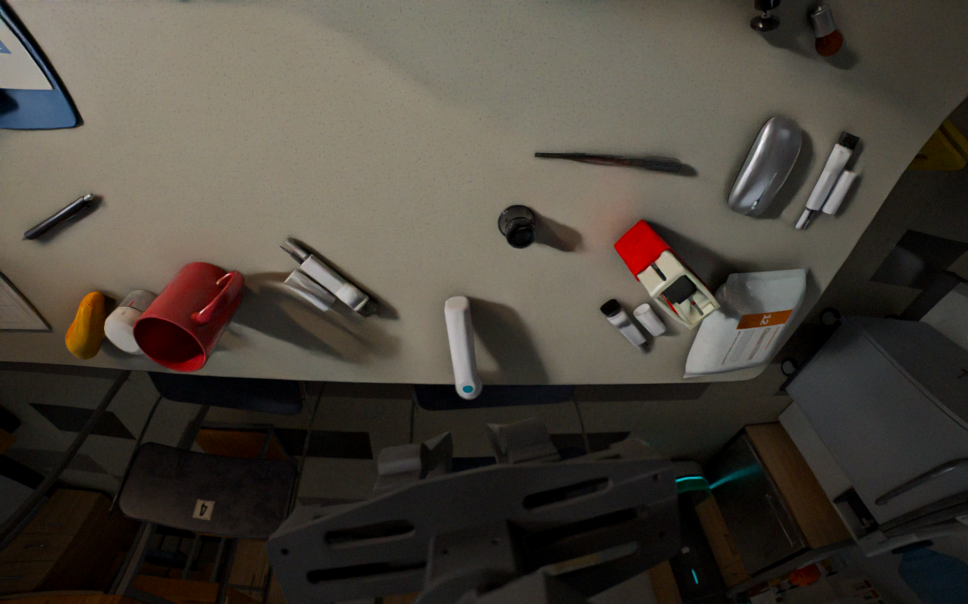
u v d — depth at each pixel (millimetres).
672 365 563
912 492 1073
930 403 1051
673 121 321
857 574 1757
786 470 2032
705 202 380
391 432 1925
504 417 1910
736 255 431
